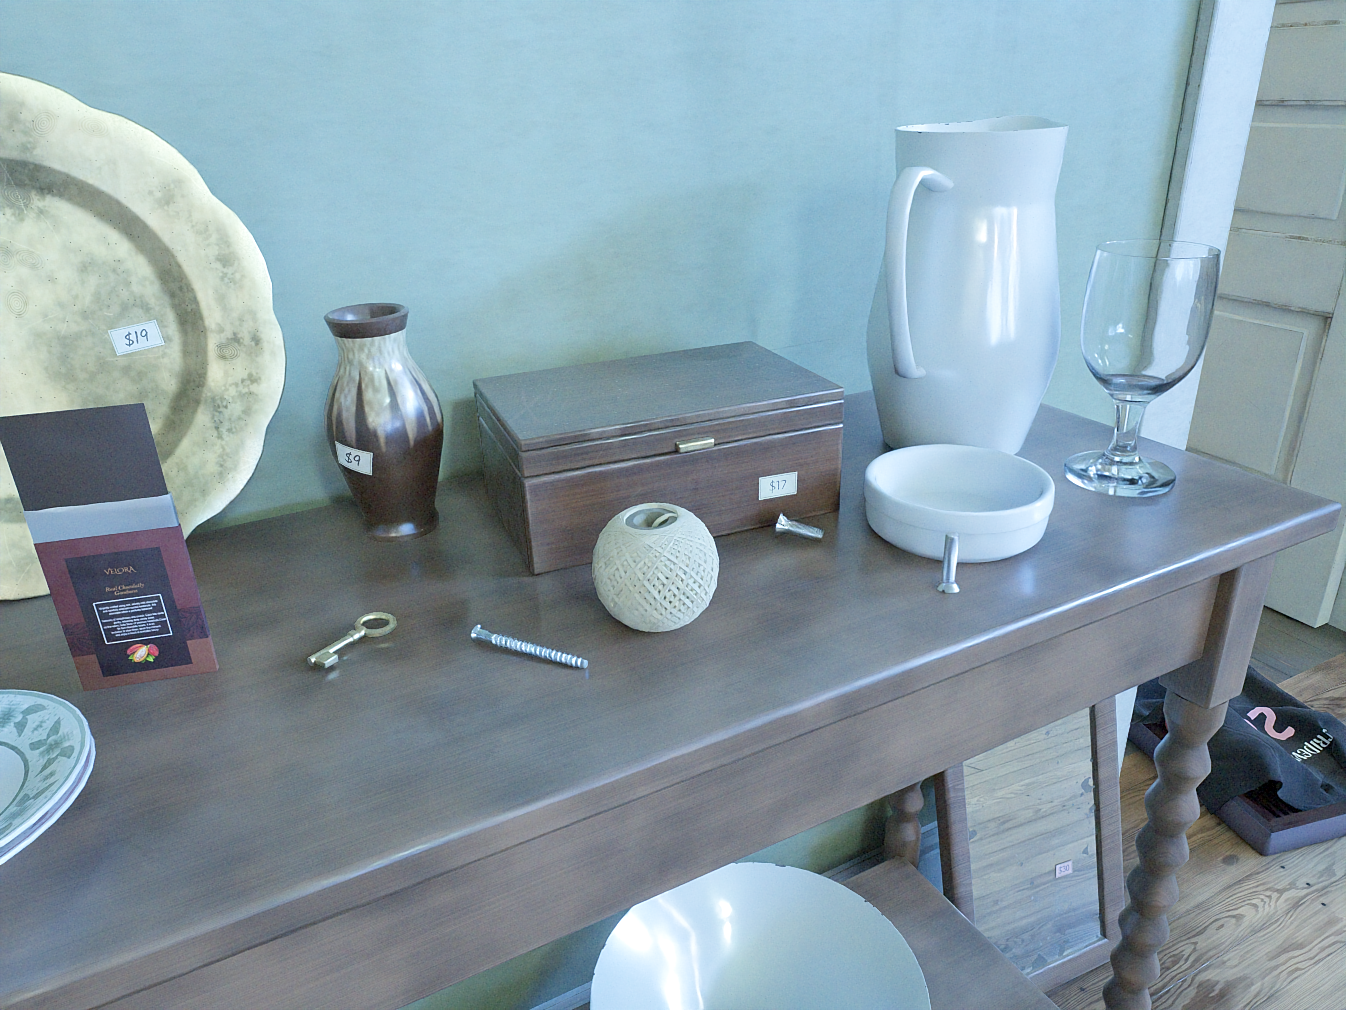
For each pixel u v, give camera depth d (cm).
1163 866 77.6
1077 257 101.5
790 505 64.6
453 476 76.9
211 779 42.9
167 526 47.1
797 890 96.9
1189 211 104.3
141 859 38.5
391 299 69.7
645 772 43.2
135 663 49.5
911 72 83.8
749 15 75.0
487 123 68.6
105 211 58.7
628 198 75.6
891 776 57.0
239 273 61.6
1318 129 170.8
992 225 65.3
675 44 73.0
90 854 38.9
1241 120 103.1
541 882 46.8
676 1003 92.0
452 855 39.7
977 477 66.8
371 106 64.7
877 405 76.2
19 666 51.9
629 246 77.1
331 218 65.9
